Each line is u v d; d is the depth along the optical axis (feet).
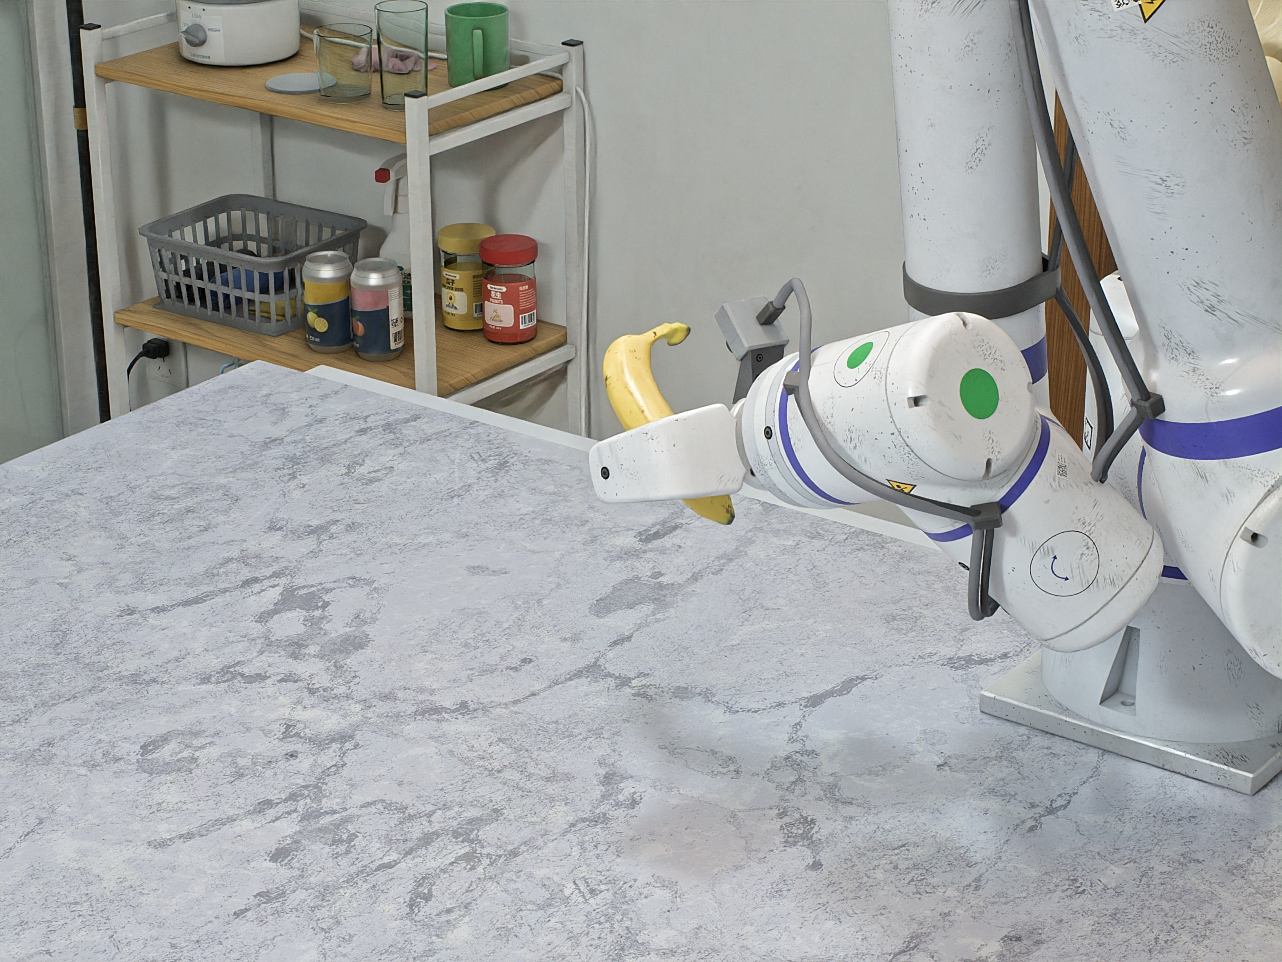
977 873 6.177
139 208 14.540
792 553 7.674
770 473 6.021
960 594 7.437
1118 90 5.483
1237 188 5.554
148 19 12.999
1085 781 6.539
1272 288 5.644
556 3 12.533
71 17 13.324
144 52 12.956
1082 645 5.974
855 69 11.711
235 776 6.587
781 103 11.982
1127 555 5.913
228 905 6.080
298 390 8.777
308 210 13.366
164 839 6.332
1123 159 5.563
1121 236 5.692
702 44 12.132
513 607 7.385
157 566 7.627
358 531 7.823
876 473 5.799
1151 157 5.532
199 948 5.929
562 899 6.093
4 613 7.374
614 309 12.867
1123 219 5.654
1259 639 5.830
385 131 11.847
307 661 7.114
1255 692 6.569
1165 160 5.526
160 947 5.933
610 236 12.752
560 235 12.924
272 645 7.196
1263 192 5.579
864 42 11.646
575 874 6.185
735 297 12.438
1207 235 5.586
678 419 6.086
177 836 6.343
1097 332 6.515
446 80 12.494
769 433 5.977
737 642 7.193
